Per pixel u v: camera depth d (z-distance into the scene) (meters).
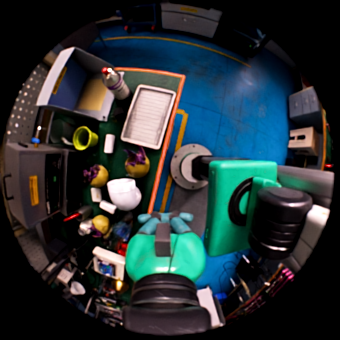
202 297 1.256
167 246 0.090
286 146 1.252
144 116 0.438
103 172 0.427
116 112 0.435
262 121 1.216
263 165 0.252
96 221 0.437
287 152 1.262
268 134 1.235
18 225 0.247
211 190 0.291
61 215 0.518
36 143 0.252
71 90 0.373
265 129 1.228
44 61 0.219
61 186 0.378
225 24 0.648
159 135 0.474
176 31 1.051
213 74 1.151
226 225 0.266
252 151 1.260
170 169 1.277
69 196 0.504
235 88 1.171
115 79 0.301
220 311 0.930
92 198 0.505
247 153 1.263
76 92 0.409
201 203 1.320
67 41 0.493
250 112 1.205
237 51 1.086
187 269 0.085
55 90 0.286
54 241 0.488
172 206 1.320
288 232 0.107
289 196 0.128
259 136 1.239
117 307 0.635
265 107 1.192
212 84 1.169
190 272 0.084
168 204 1.320
